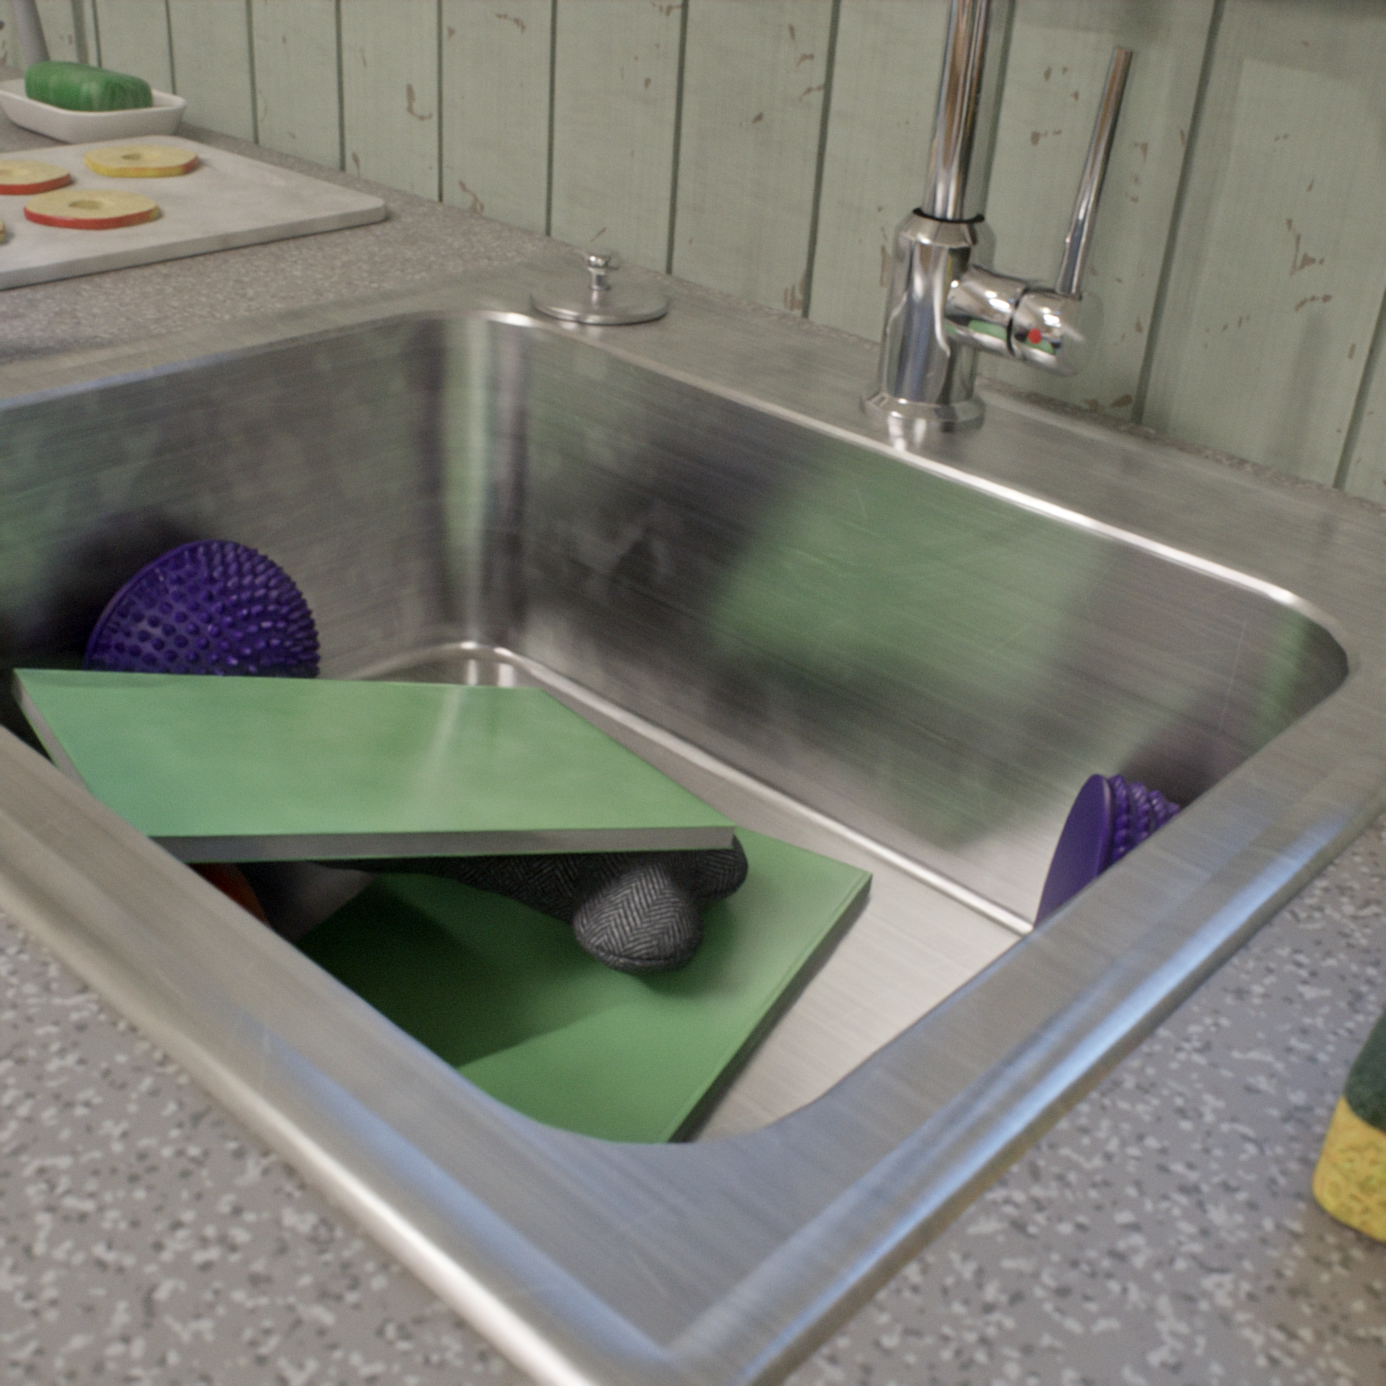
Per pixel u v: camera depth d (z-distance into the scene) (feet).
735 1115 1.900
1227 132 2.201
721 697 2.520
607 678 2.680
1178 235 2.309
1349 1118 1.029
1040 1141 1.101
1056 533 2.060
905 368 2.254
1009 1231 1.030
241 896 1.789
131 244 2.716
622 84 2.886
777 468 2.332
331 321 2.504
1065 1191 1.063
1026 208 2.437
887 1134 1.085
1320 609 1.851
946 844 2.303
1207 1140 1.112
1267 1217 1.055
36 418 2.161
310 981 1.178
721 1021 1.993
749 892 2.225
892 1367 0.936
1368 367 2.190
